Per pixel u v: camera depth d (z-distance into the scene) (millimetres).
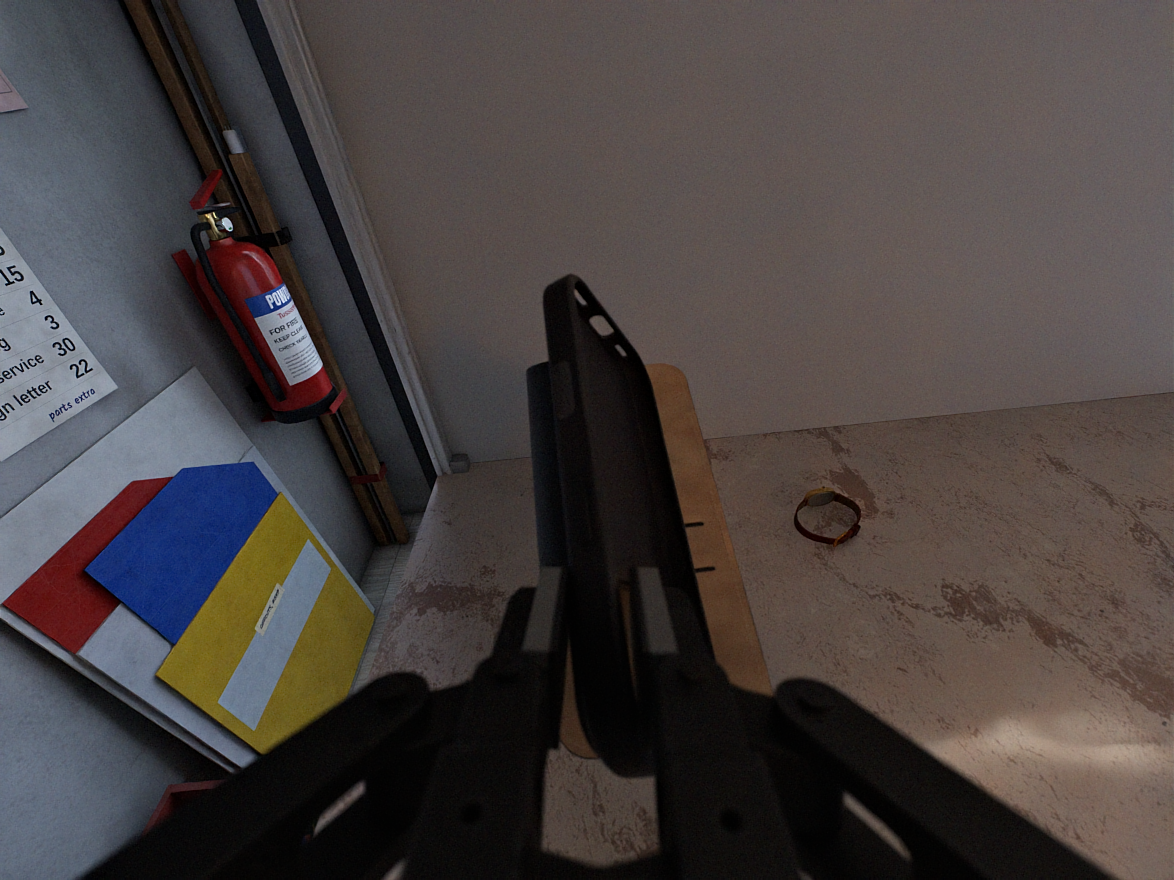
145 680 805
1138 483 484
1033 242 484
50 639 700
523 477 606
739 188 455
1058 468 512
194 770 919
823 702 78
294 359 1105
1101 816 292
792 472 555
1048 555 433
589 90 412
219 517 995
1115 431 545
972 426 580
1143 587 400
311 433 1402
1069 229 477
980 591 414
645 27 388
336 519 1478
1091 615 387
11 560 673
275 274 1046
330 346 1361
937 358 557
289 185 1178
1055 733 328
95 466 798
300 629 1152
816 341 544
